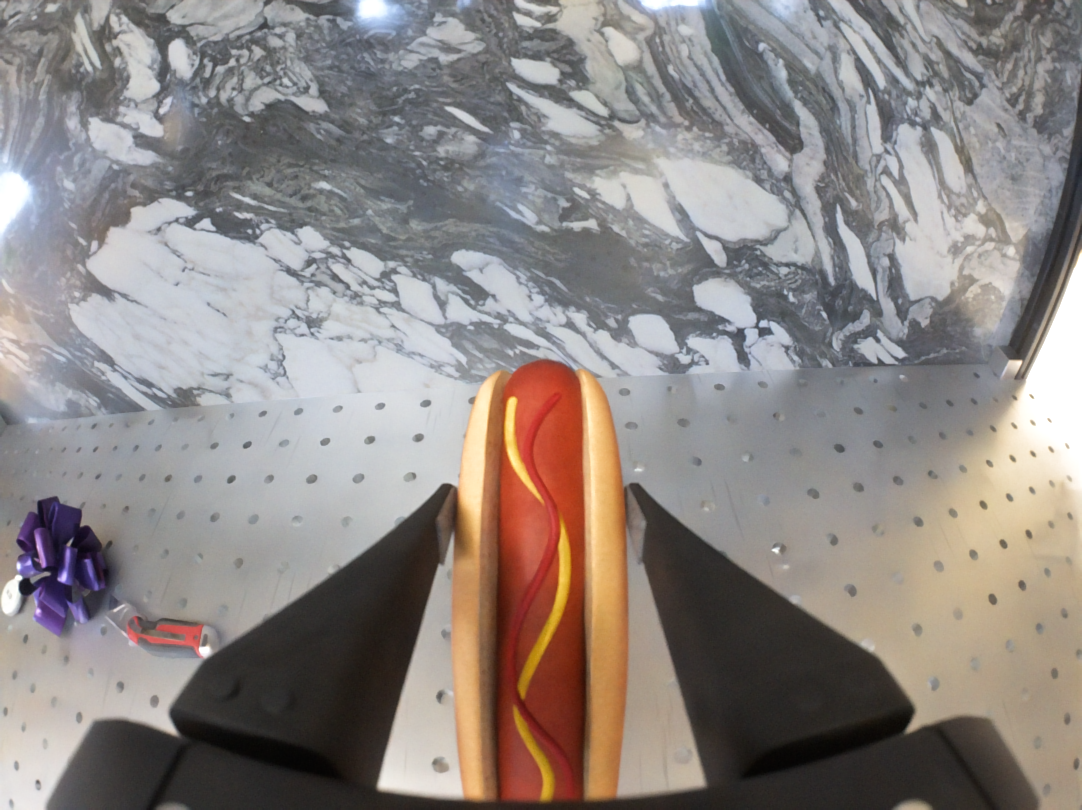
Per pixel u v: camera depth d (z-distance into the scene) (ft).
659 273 1.468
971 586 0.976
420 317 1.560
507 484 0.442
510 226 1.362
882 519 1.201
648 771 0.815
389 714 0.229
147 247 1.284
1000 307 1.476
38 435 1.738
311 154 1.169
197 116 1.023
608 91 1.097
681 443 1.490
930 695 0.794
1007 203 1.159
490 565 0.427
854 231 1.333
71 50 0.710
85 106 0.875
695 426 1.539
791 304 1.533
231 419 1.707
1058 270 1.195
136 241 1.260
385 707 0.225
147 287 1.389
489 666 0.393
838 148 1.152
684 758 0.856
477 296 1.516
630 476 1.411
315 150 1.163
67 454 1.609
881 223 1.303
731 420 1.579
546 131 1.175
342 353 1.643
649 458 1.455
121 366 1.619
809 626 0.222
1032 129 0.926
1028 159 1.013
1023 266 1.325
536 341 1.634
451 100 1.105
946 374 1.649
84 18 0.651
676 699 0.931
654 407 1.615
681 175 1.254
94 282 1.334
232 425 1.681
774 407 1.578
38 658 0.856
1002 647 0.811
